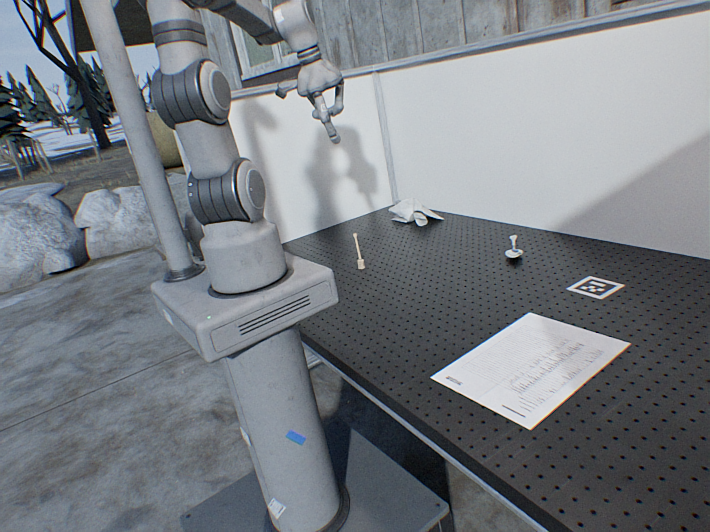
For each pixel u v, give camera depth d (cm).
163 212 101.9
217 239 89.0
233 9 98.5
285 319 91.3
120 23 708.4
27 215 487.0
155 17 77.7
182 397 230.5
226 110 84.0
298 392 99.9
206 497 168.6
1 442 223.0
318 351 110.7
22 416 240.9
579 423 72.2
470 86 154.5
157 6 77.1
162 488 176.6
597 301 103.8
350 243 171.0
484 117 153.9
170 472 183.7
